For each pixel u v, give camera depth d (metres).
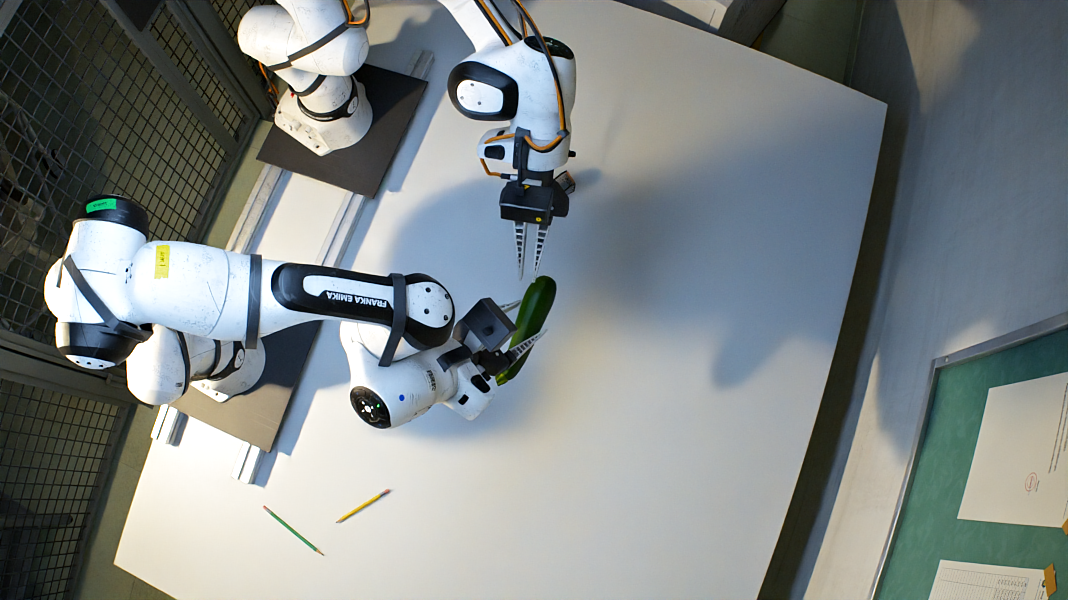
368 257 1.582
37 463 2.281
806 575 1.536
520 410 1.518
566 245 1.595
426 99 1.665
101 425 2.321
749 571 1.453
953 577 0.953
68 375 1.841
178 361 1.122
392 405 0.994
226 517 1.454
